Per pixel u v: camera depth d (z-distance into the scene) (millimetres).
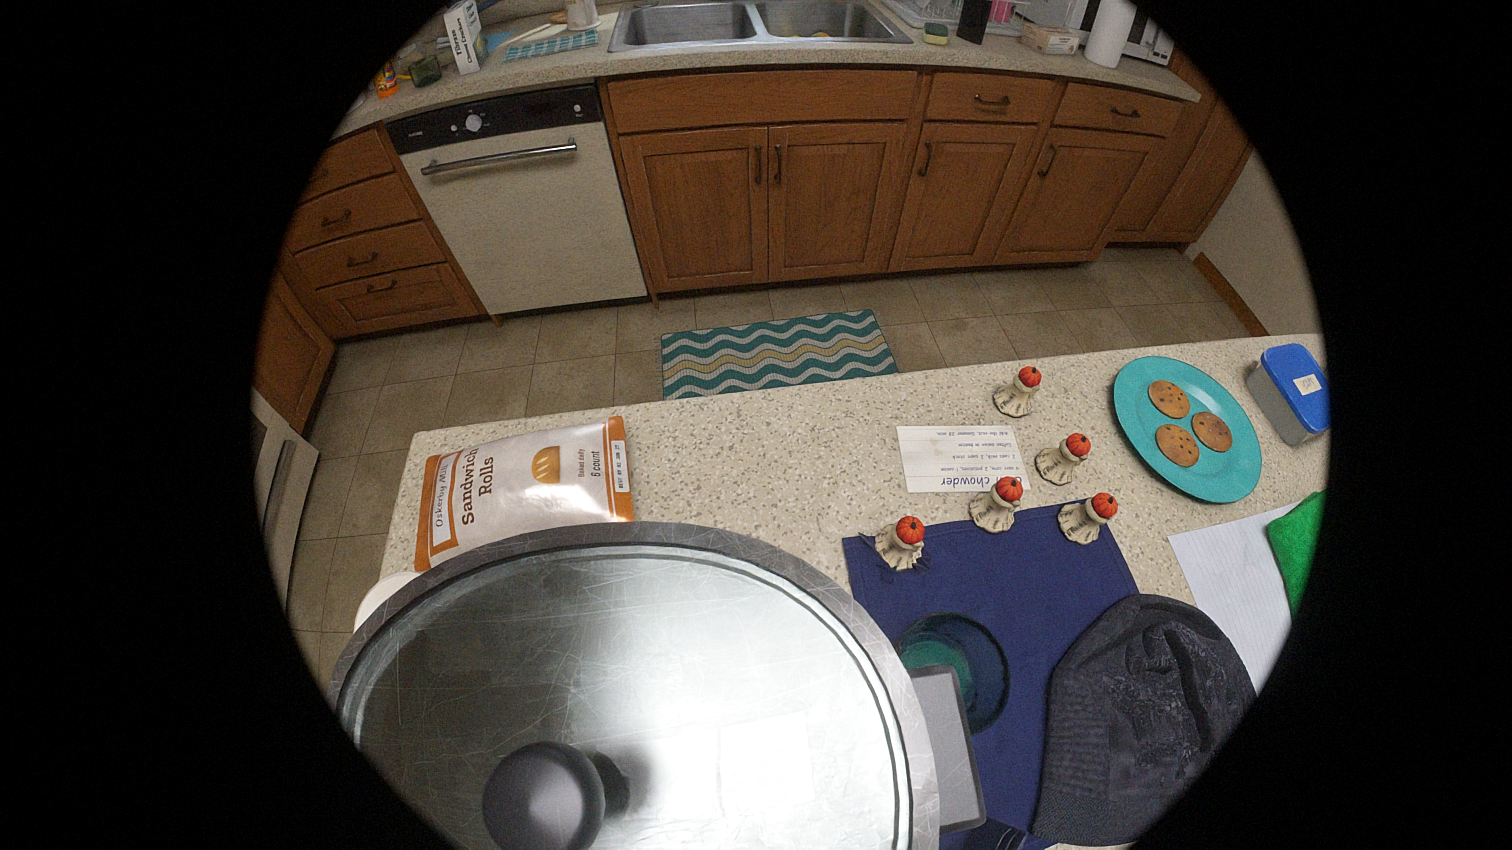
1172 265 2185
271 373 1211
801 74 1191
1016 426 500
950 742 220
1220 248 2043
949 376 534
